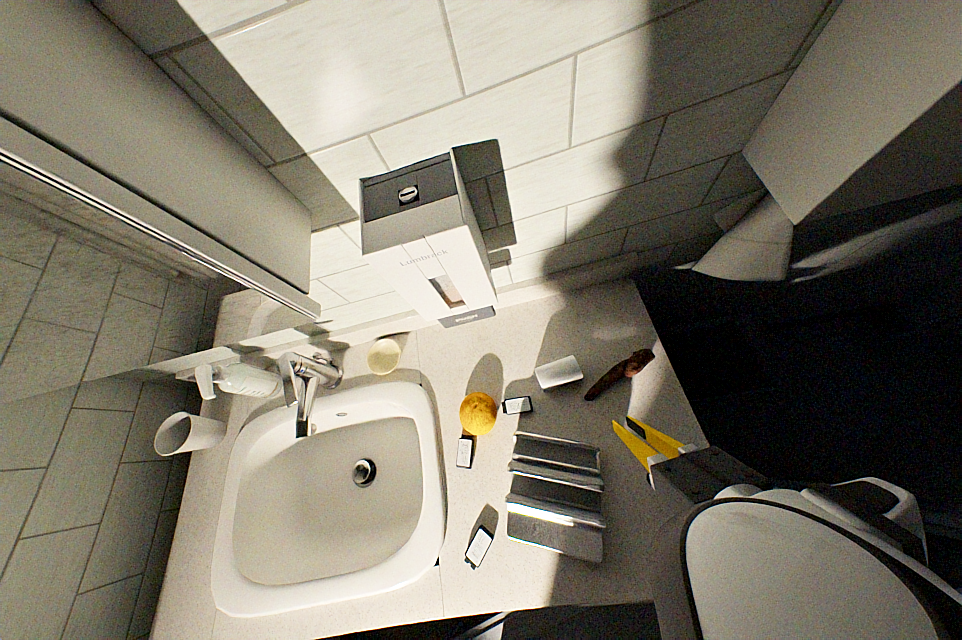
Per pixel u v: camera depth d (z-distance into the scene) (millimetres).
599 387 612
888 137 304
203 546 702
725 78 358
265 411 781
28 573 623
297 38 267
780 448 1213
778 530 157
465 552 576
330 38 269
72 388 710
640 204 513
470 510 605
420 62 292
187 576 688
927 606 133
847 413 1212
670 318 1035
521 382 664
